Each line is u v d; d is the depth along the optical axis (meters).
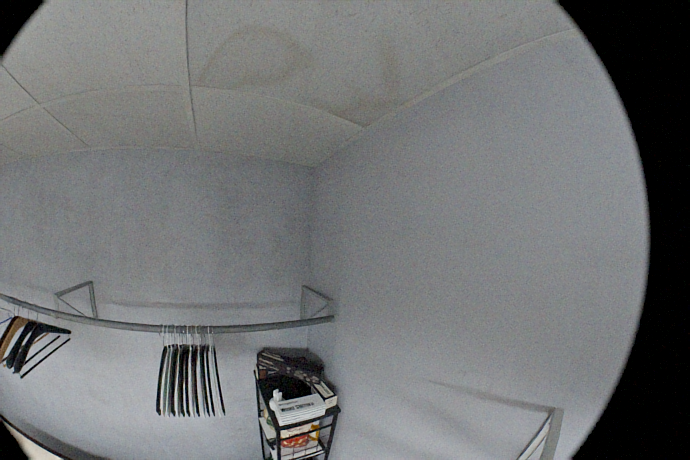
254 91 0.454
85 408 0.440
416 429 0.333
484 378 0.231
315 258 0.996
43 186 0.438
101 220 0.627
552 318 0.136
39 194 0.427
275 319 0.964
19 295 0.322
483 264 0.292
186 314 0.793
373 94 0.438
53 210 0.486
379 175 0.594
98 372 0.552
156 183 0.740
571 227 0.119
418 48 0.247
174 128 0.598
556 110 0.100
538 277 0.179
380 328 0.553
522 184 0.210
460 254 0.345
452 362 0.315
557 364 0.095
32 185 0.391
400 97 0.427
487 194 0.284
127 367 0.640
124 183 0.673
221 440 0.801
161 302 0.748
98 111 0.359
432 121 0.392
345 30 0.245
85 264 0.585
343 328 0.734
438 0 0.115
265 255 0.947
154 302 0.734
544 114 0.129
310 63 0.350
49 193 0.465
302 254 1.023
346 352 0.698
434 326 0.384
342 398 0.674
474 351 0.274
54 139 0.362
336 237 0.825
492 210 0.276
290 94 0.471
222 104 0.501
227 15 0.201
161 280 0.752
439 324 0.372
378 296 0.579
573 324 0.091
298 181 1.013
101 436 0.430
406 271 0.487
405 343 0.456
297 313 1.012
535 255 0.189
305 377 0.742
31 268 0.399
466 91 0.281
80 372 0.491
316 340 0.934
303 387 0.766
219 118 0.577
